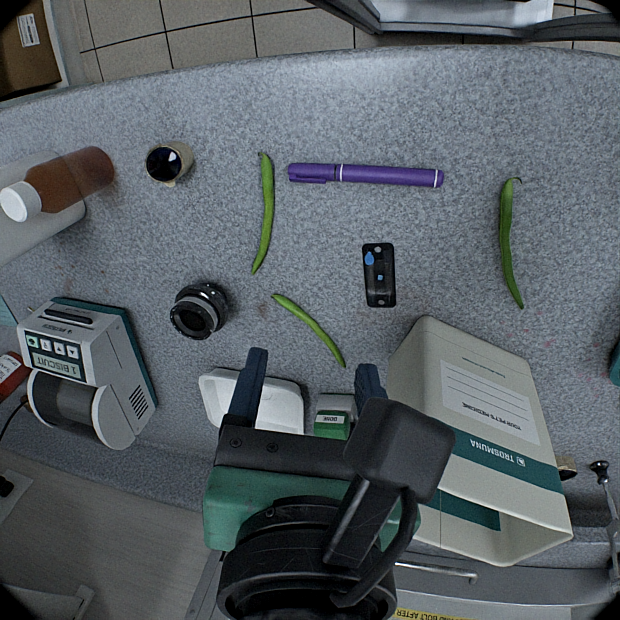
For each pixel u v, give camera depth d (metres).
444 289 0.359
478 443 0.272
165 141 0.335
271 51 1.030
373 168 0.297
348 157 0.307
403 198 0.317
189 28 1.033
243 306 0.434
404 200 0.317
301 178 0.311
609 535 0.381
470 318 0.371
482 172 0.288
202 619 0.443
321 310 0.410
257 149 0.321
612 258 0.299
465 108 0.264
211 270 0.414
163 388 0.578
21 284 0.516
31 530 0.575
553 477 0.268
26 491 0.641
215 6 0.983
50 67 1.034
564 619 0.608
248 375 0.185
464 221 0.315
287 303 0.404
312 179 0.309
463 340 0.368
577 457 0.455
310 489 0.126
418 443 0.081
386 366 0.437
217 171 0.342
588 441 0.433
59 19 1.017
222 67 0.288
